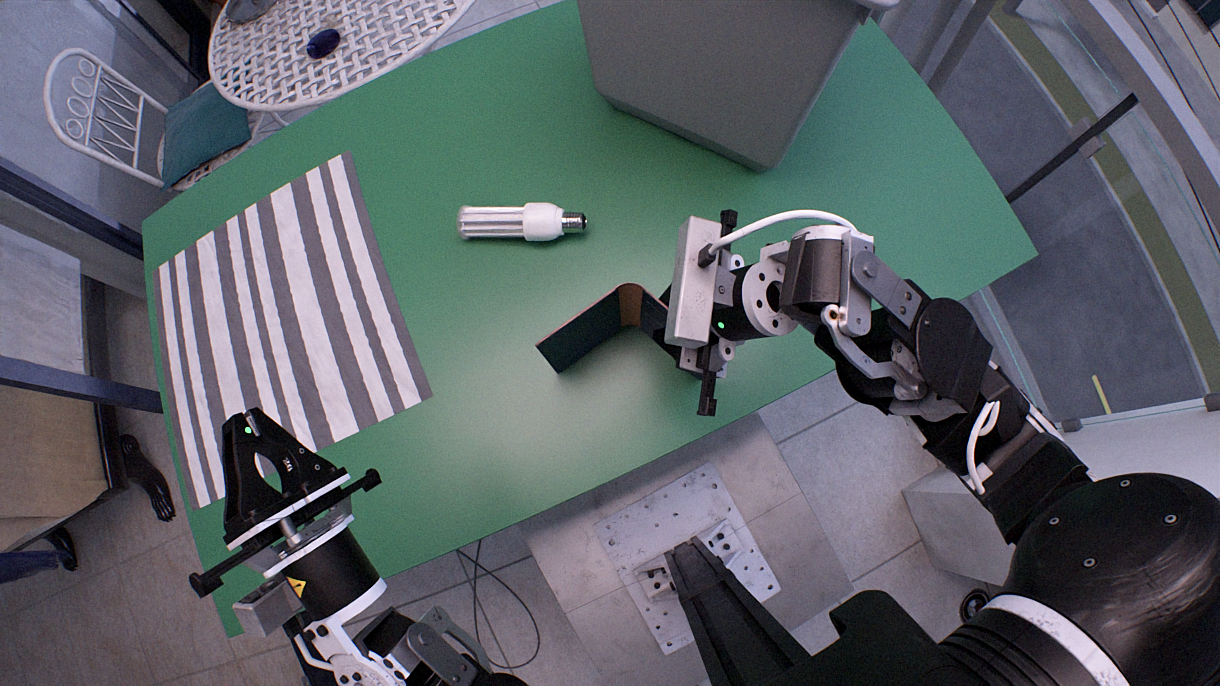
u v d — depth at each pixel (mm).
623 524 835
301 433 603
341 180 677
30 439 834
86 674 1161
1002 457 344
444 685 289
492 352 623
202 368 622
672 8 443
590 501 853
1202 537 123
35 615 1196
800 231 330
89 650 1182
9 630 1176
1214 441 508
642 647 801
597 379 616
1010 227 655
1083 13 539
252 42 824
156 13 1531
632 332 627
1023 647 145
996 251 647
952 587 1241
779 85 474
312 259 652
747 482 856
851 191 665
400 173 677
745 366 617
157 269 657
